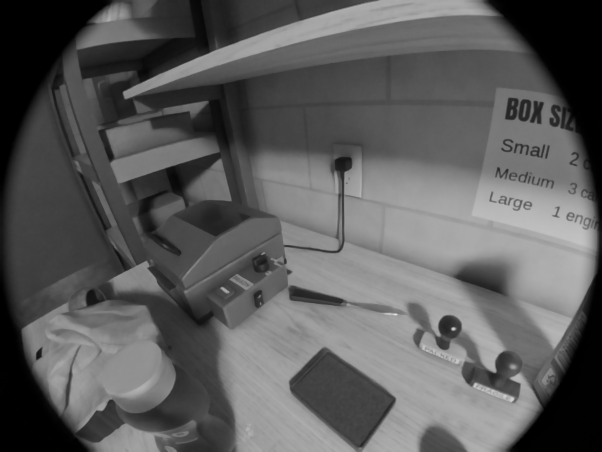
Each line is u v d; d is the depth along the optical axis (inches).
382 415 11.53
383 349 15.11
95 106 62.67
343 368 13.87
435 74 15.06
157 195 43.14
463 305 17.16
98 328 12.60
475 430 10.44
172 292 19.12
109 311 14.54
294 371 14.52
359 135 20.55
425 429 10.98
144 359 7.77
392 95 17.46
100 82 43.44
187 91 23.28
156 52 33.83
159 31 22.48
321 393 12.78
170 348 16.62
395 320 16.87
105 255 78.75
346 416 11.64
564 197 12.95
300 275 21.99
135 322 14.01
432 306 17.49
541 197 13.90
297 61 13.69
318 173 25.15
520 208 15.00
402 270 21.16
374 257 23.11
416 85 16.12
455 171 16.91
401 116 17.72
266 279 18.39
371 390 12.61
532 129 12.81
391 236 22.71
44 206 62.66
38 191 60.56
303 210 28.94
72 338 12.18
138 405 7.08
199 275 16.85
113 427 11.44
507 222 15.89
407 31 7.18
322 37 7.51
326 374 13.67
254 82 25.40
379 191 21.57
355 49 10.82
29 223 60.47
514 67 12.04
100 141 21.82
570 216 13.05
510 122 13.46
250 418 12.40
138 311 15.47
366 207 23.14
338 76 19.42
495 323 15.45
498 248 17.00
